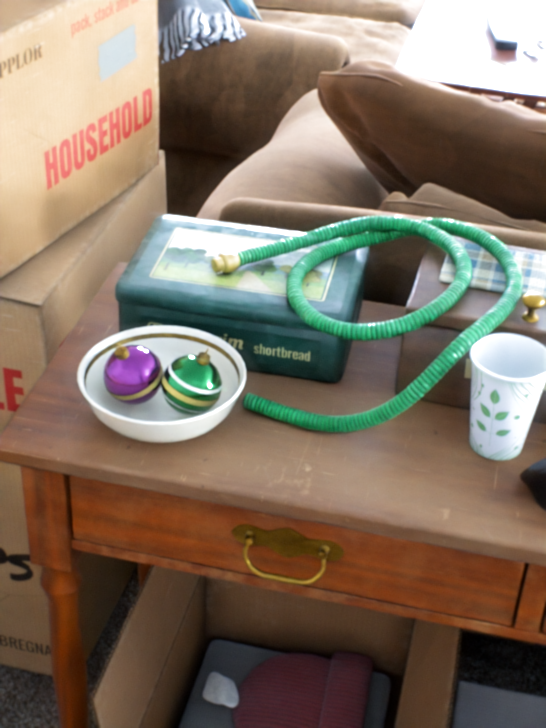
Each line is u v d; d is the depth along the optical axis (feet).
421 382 3.838
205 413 4.056
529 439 4.076
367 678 5.685
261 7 10.786
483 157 5.462
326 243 4.536
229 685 5.602
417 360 4.138
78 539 4.212
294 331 4.184
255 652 5.916
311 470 3.901
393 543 3.856
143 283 4.255
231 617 5.934
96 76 5.211
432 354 4.108
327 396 4.229
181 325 4.264
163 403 4.122
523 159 5.301
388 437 4.055
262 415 4.127
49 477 4.034
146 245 4.474
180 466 3.892
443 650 4.906
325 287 4.280
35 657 6.240
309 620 5.818
